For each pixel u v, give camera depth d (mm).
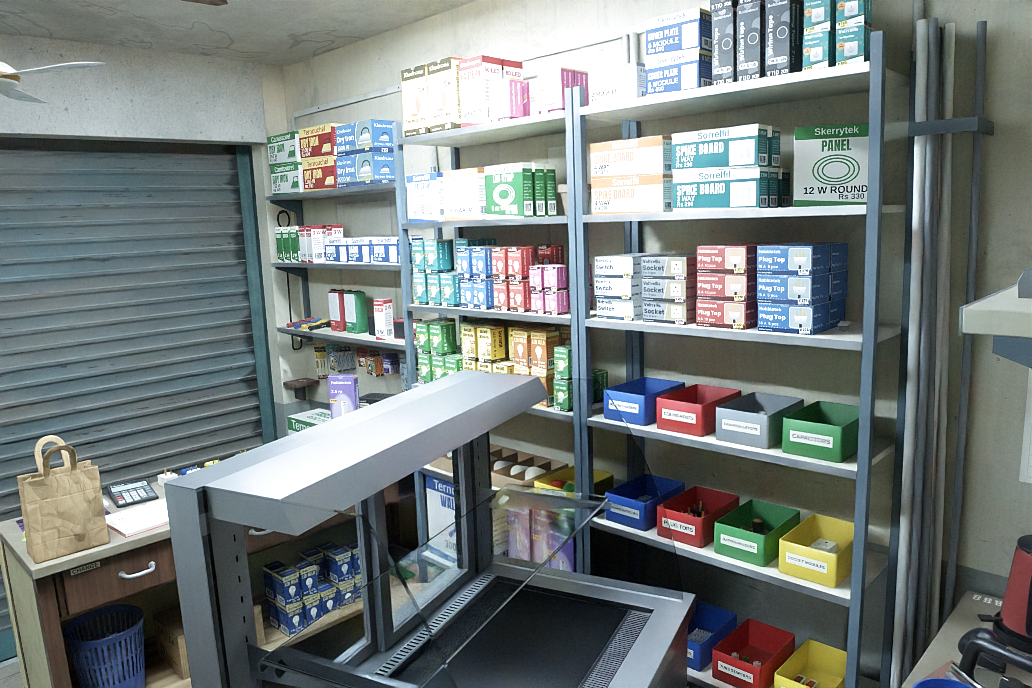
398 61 3066
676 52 1881
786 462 1807
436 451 1557
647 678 1648
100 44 3033
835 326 1858
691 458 2353
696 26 1833
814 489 2081
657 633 1828
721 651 2110
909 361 1728
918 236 1670
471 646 1833
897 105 1789
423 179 2632
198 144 3578
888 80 1675
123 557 2198
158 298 3503
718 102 1950
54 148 3132
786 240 2036
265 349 3909
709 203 1879
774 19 1690
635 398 2131
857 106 1854
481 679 1696
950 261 1758
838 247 1829
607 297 2157
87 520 2119
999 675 1397
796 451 1813
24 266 3092
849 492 2012
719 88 1787
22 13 2550
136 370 3463
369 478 1367
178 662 2461
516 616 1967
